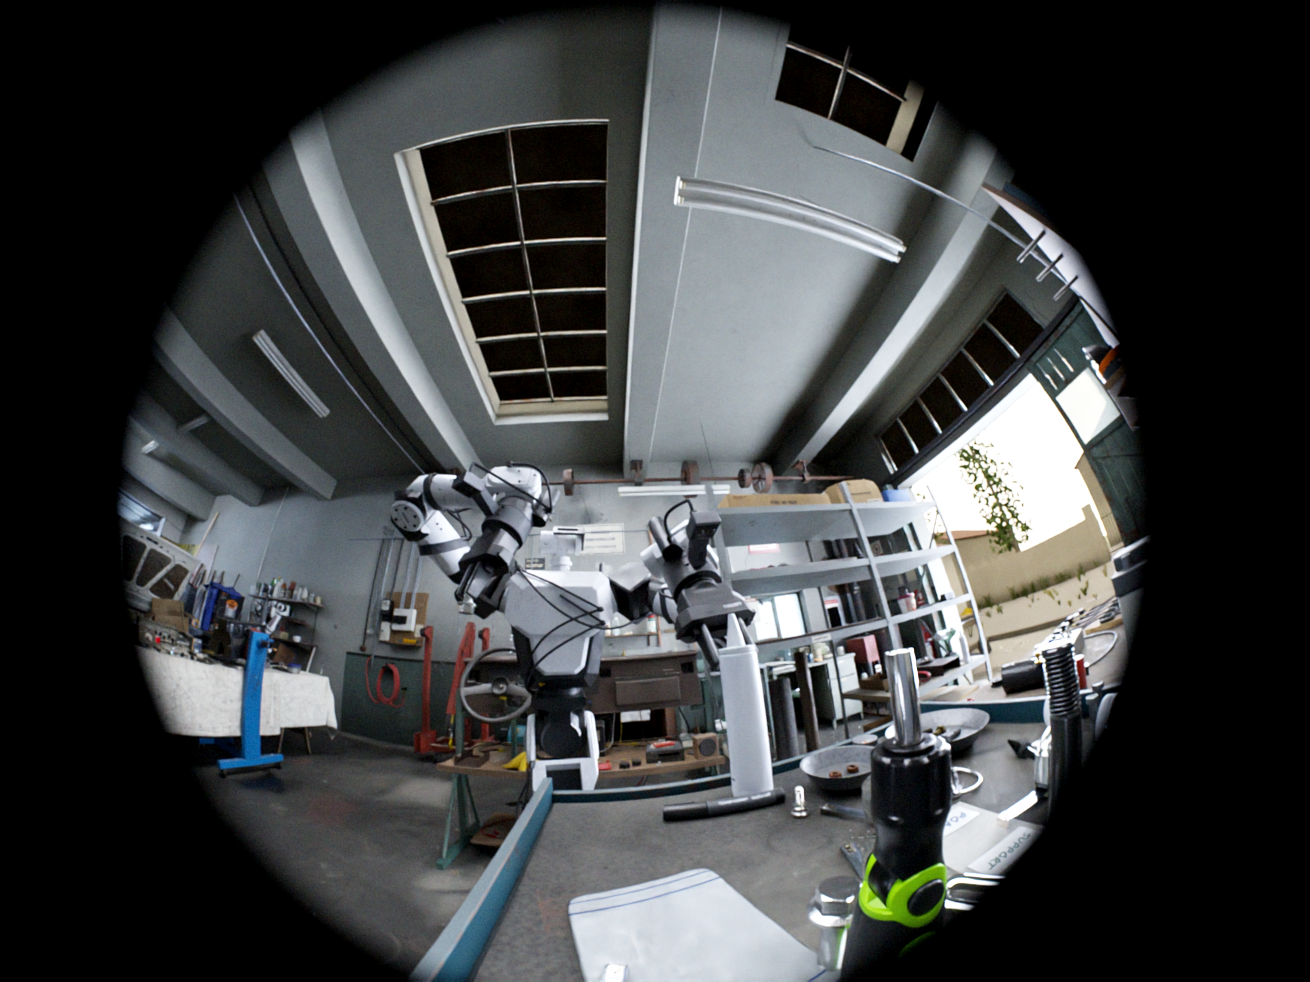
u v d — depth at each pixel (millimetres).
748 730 303
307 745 1599
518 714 1157
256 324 1532
